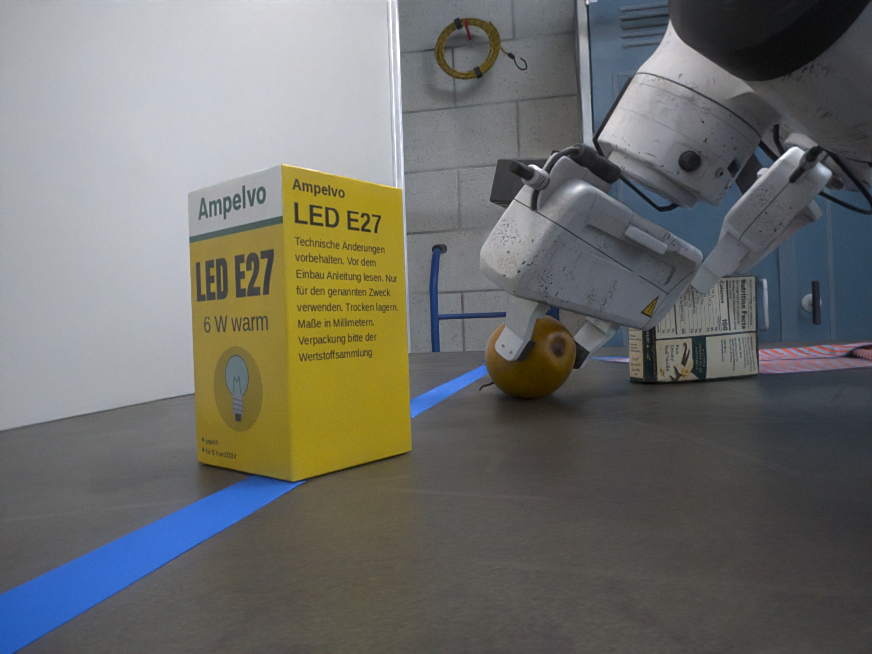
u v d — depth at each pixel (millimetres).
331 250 244
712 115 357
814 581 127
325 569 144
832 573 130
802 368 599
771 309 1452
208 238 257
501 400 453
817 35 246
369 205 260
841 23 242
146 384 522
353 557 152
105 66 485
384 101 1283
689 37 279
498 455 264
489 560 146
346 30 1062
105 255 480
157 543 166
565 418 357
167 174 561
